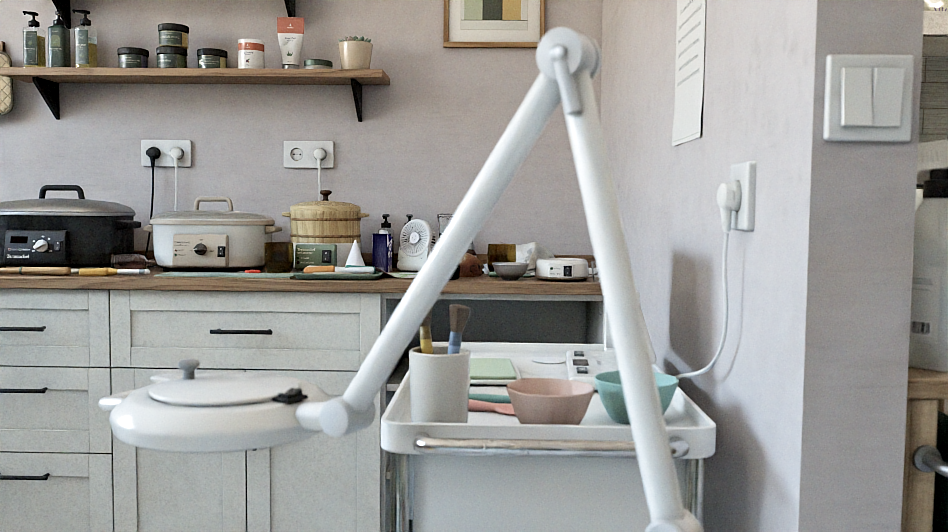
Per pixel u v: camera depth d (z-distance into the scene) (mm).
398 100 2627
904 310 843
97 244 2371
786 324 902
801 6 868
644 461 575
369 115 2632
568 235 2642
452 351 1000
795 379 873
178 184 2661
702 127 1288
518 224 2643
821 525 860
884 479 855
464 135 2629
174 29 2503
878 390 849
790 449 886
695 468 982
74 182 2669
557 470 1007
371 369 680
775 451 933
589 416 1111
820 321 846
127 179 2664
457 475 1011
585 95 585
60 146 2662
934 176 915
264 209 2660
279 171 2651
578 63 575
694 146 1340
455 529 1015
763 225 985
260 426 696
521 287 2173
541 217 2640
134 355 2230
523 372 1405
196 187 2660
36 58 2551
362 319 2209
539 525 1012
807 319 846
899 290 842
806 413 853
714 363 1117
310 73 2464
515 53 2609
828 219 839
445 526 1015
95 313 2225
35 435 2251
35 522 2274
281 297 2210
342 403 689
